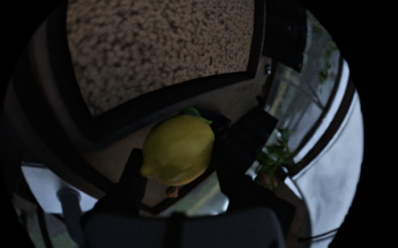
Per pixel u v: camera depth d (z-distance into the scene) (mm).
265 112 453
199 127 92
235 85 126
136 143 170
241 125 418
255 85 356
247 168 290
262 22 76
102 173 155
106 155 143
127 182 76
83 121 57
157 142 82
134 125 73
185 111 111
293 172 567
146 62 65
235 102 307
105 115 75
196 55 85
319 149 336
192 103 97
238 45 105
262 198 55
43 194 169
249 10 64
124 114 76
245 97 337
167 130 85
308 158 428
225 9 57
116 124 70
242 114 413
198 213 36695
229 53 107
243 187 61
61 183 234
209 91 102
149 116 77
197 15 55
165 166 79
